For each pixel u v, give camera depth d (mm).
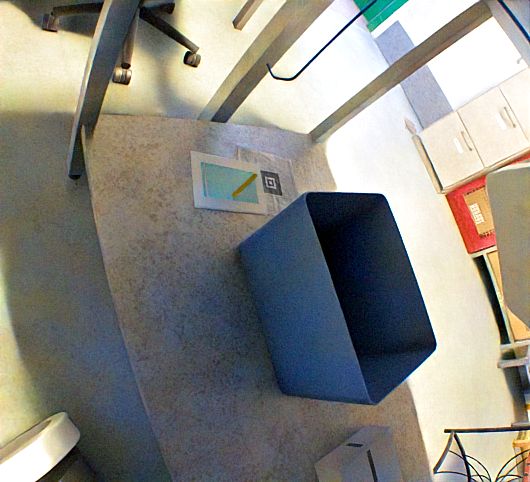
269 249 557
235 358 561
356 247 706
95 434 548
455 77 2133
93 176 510
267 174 771
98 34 369
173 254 558
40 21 738
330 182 923
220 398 518
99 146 533
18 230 583
